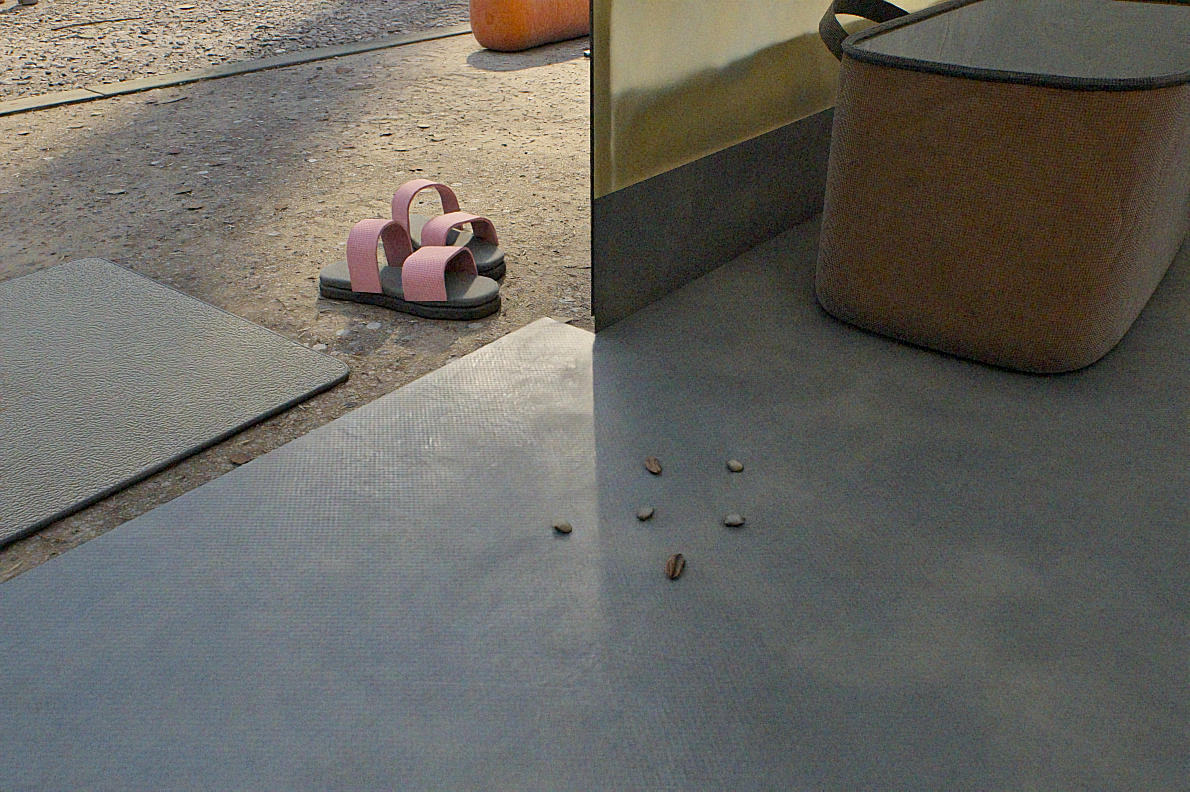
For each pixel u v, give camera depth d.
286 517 0.615
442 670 0.498
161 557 0.580
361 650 0.511
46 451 0.682
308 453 0.681
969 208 0.729
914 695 0.482
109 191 1.230
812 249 1.031
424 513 0.618
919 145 0.733
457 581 0.560
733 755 0.450
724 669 0.498
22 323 0.872
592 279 0.829
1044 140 0.679
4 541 0.594
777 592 0.550
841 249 0.818
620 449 0.684
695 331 0.854
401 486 0.645
